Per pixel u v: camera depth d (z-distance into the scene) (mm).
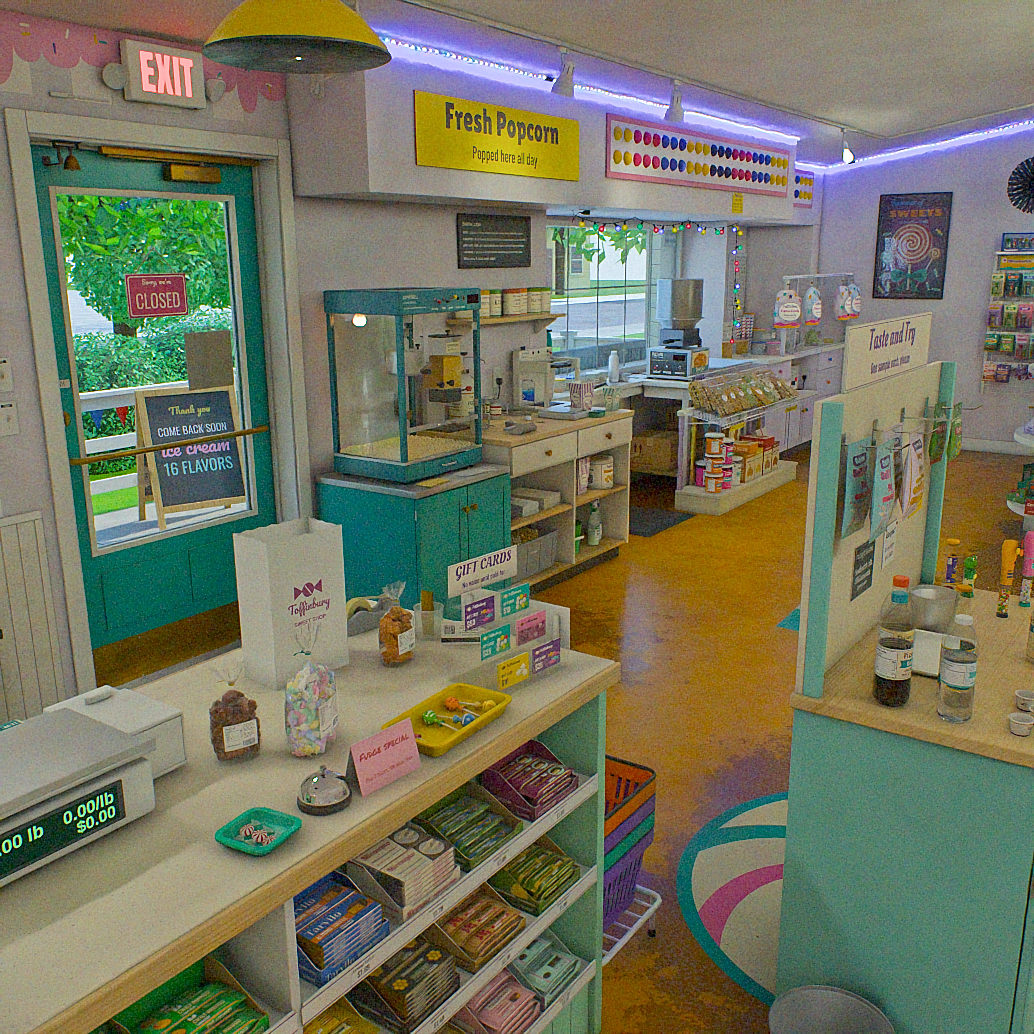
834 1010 2108
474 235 5439
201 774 1668
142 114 3774
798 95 6265
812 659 2016
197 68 3872
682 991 2481
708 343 8262
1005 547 2427
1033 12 5095
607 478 5847
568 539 5549
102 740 1526
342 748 1752
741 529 6654
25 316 3522
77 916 1309
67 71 3521
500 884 2105
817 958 2153
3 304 3455
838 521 2078
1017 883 1873
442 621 2203
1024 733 1859
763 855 3039
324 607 2046
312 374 4643
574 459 5420
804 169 9087
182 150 3933
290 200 4378
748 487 7362
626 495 5968
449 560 4625
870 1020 2058
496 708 1833
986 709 1974
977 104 7400
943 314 9150
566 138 5214
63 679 3831
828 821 2070
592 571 5793
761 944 2647
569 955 2241
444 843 1794
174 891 1360
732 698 4119
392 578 4572
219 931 1308
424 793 1625
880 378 2193
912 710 1972
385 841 1801
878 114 7257
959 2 4741
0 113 3358
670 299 7218
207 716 1879
